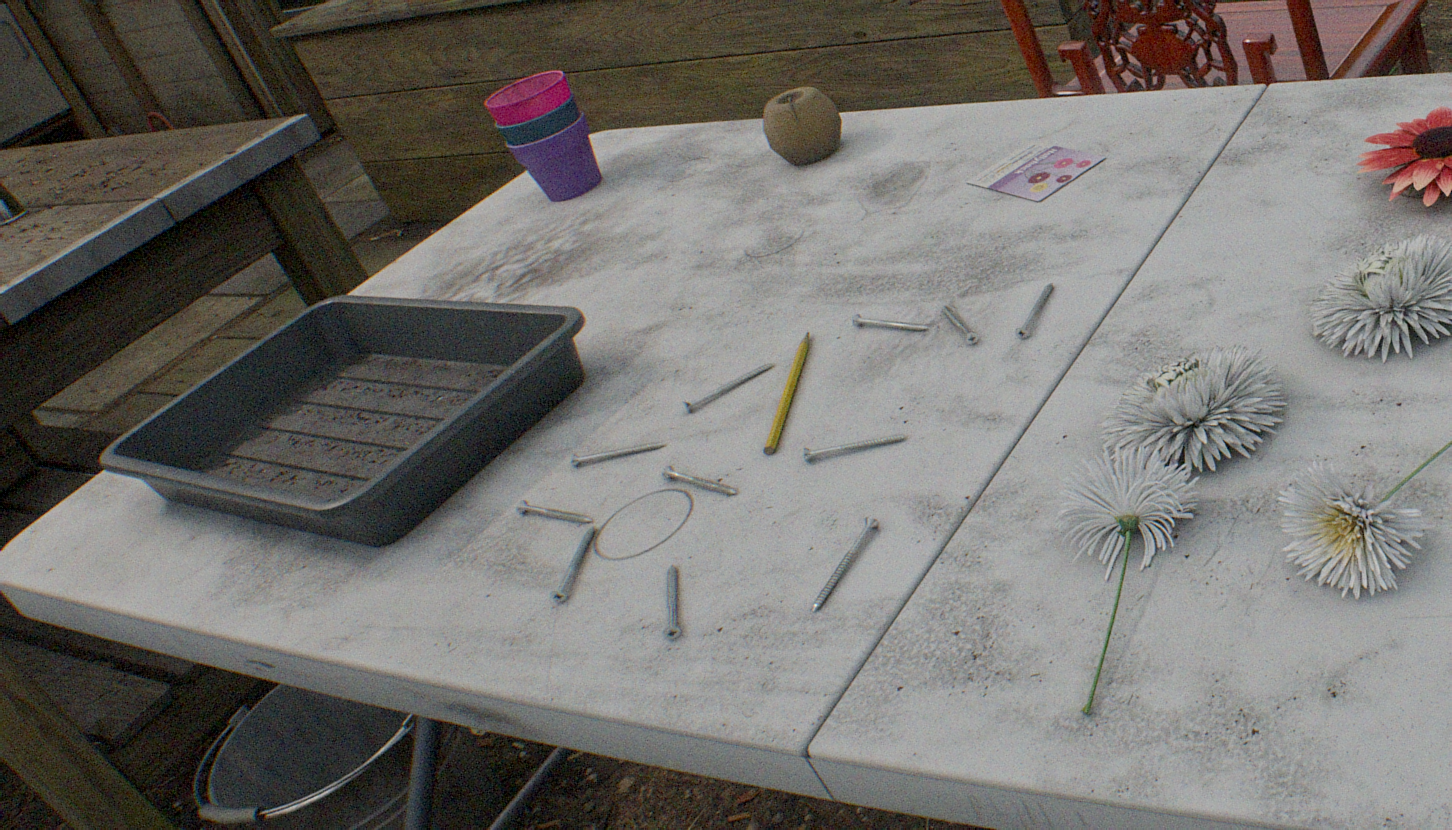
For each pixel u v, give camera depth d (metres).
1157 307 0.926
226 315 3.170
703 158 1.360
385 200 3.454
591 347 1.035
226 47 4.286
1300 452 0.757
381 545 0.838
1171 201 1.064
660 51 2.878
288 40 4.257
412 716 1.385
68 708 1.474
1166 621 0.659
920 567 0.729
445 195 3.366
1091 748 0.596
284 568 0.837
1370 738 0.574
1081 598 0.685
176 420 0.974
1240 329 0.881
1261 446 0.768
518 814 1.283
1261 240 0.981
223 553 0.867
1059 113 1.274
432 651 0.735
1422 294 0.807
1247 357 0.797
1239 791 0.562
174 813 1.637
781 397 0.901
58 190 1.621
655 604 0.740
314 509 0.797
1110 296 0.951
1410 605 0.639
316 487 0.919
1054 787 0.582
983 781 0.594
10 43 4.448
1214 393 0.773
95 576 0.869
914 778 0.609
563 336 0.948
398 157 3.336
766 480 0.829
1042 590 0.695
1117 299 0.953
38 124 4.577
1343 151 1.085
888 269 1.055
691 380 0.958
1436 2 3.388
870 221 1.141
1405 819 0.535
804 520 0.785
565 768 1.617
